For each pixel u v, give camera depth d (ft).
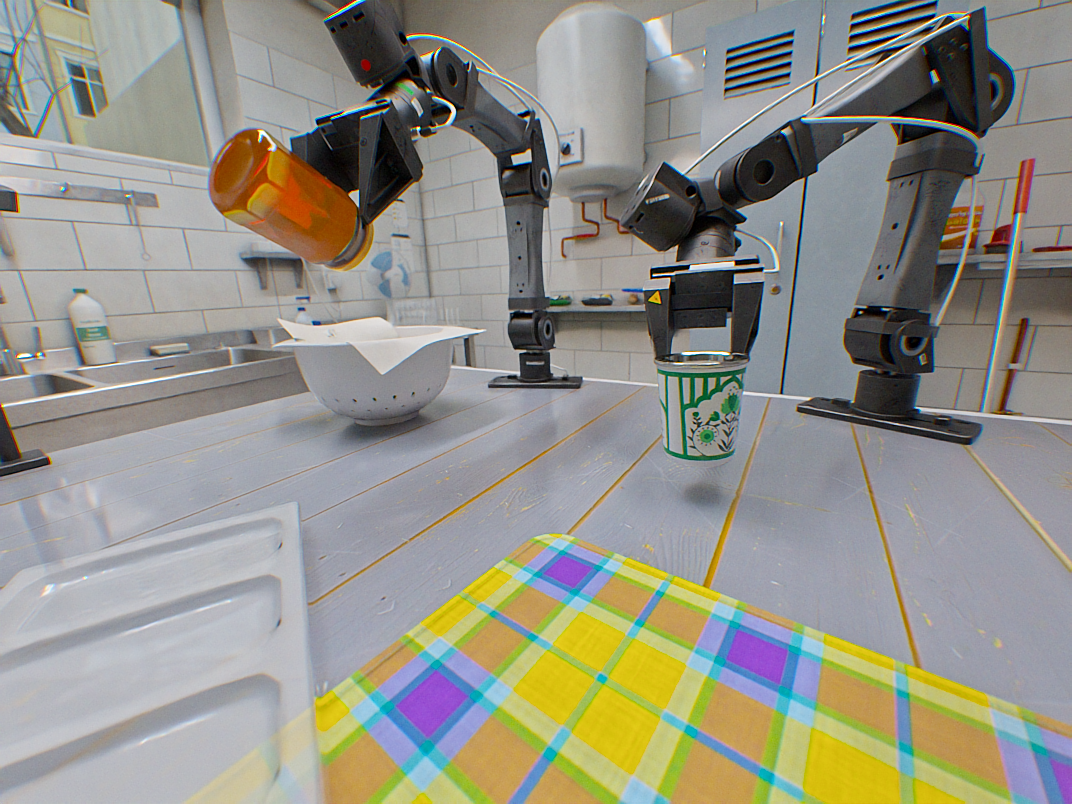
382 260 6.645
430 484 1.429
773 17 3.678
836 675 0.664
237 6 5.216
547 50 4.862
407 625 0.824
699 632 0.763
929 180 1.510
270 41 5.588
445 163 7.612
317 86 6.185
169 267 4.947
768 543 1.028
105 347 4.318
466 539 1.104
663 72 5.456
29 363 4.042
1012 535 1.005
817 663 0.688
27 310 4.023
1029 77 3.856
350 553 1.063
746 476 1.384
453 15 6.816
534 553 1.015
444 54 1.651
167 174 4.828
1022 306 4.269
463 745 0.588
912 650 0.712
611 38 4.591
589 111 4.789
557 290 7.068
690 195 1.542
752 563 0.958
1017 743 0.548
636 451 1.632
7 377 3.814
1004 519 1.072
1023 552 0.942
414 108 1.521
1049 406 4.341
